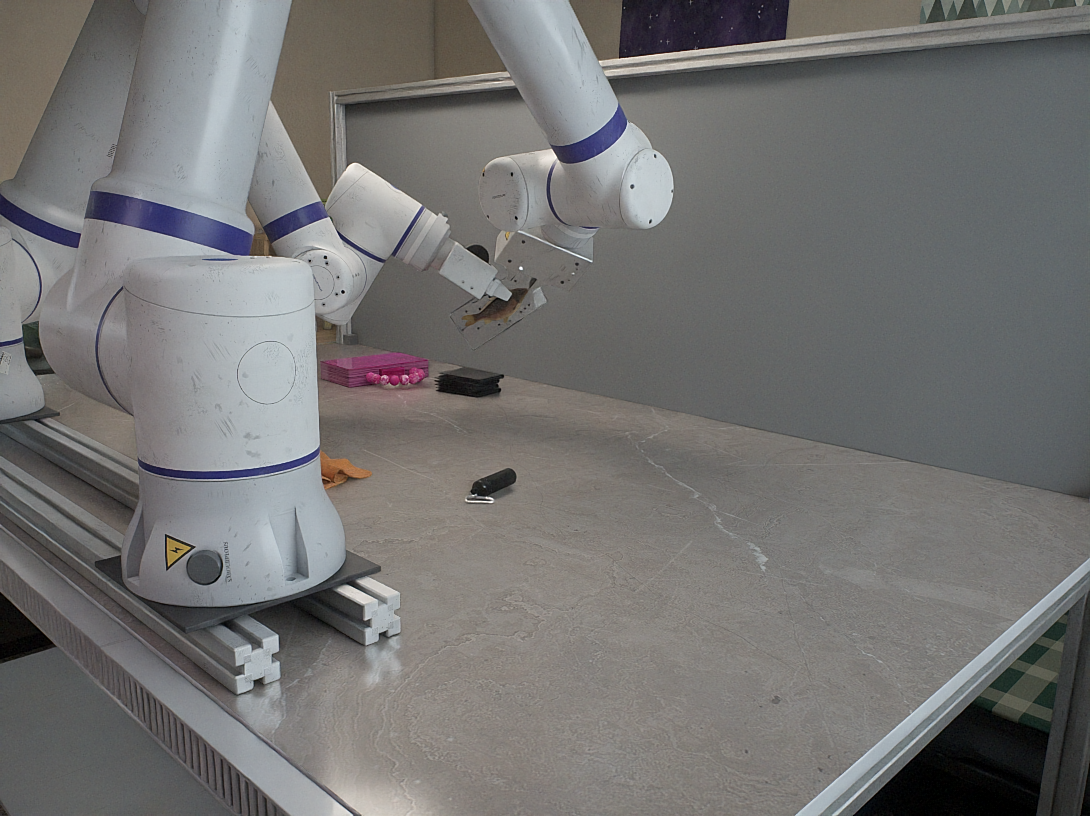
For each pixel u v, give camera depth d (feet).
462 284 5.062
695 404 5.677
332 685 2.474
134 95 2.948
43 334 3.091
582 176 3.755
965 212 4.404
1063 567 3.399
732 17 8.890
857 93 4.683
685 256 5.565
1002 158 4.255
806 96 4.875
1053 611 3.395
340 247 4.680
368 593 2.775
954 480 4.456
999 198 4.290
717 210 5.360
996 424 4.450
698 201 5.442
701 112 5.337
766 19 8.645
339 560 2.837
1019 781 5.150
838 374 4.985
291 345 2.603
